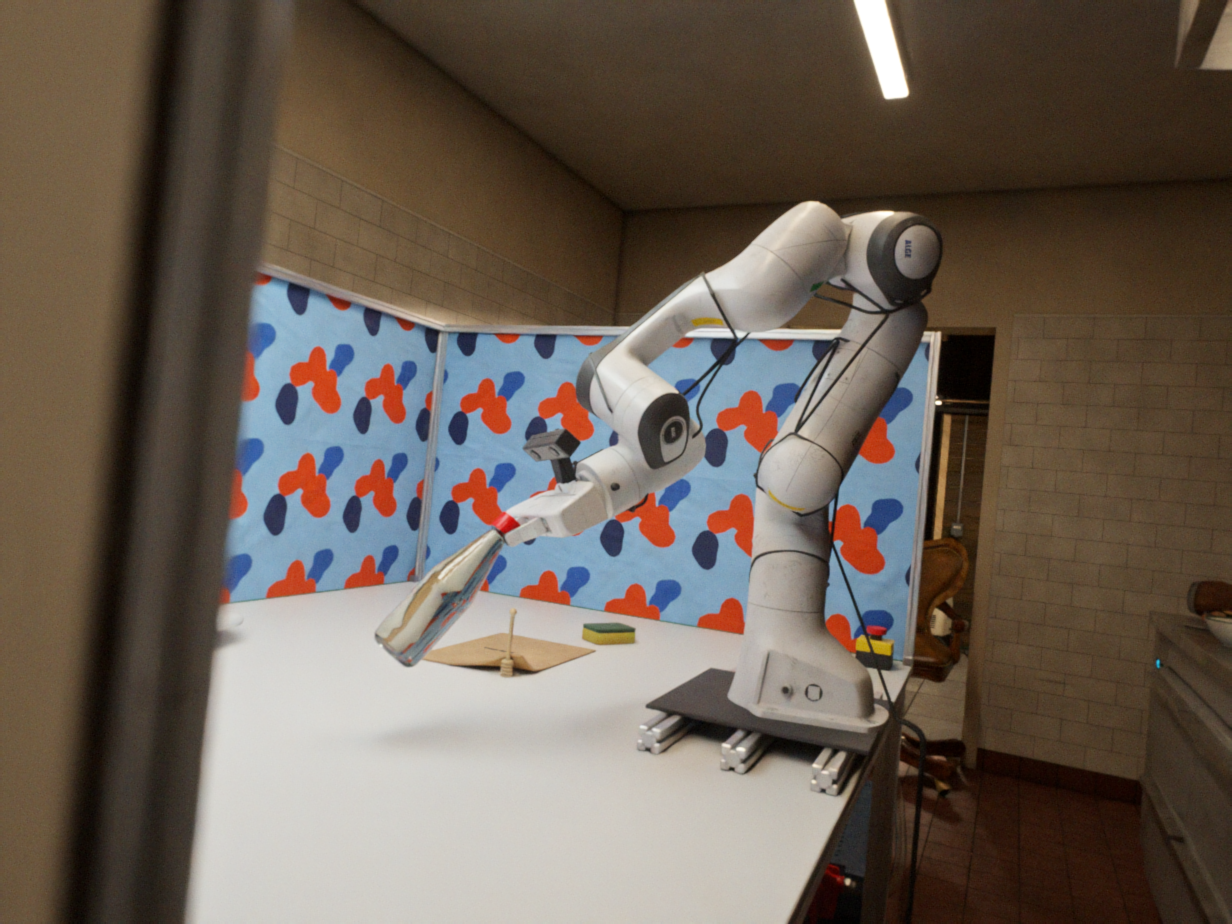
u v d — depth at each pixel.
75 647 0.125
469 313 3.565
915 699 5.130
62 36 0.135
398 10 2.879
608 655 1.596
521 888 0.683
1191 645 2.200
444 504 2.304
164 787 0.141
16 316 0.135
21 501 0.132
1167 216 3.689
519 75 3.273
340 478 2.017
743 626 1.954
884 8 2.492
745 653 1.199
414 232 3.213
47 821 0.125
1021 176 3.790
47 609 0.128
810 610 1.170
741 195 4.382
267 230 2.601
